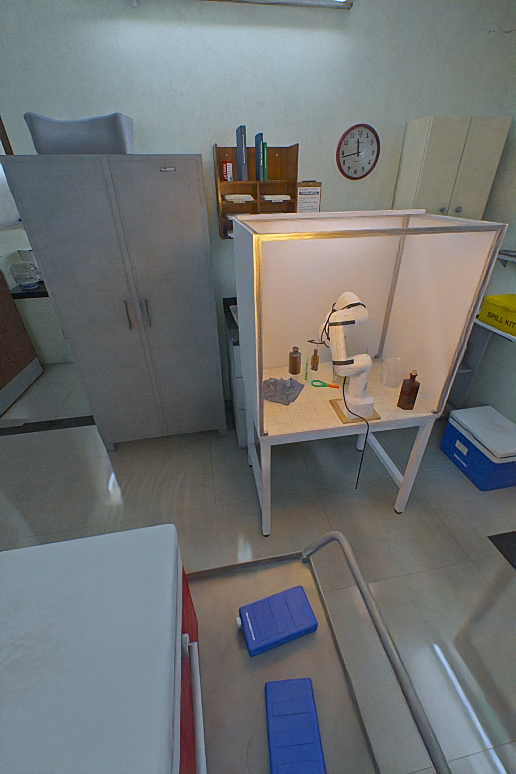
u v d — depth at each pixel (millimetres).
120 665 401
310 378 1840
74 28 1558
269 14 1652
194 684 475
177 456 2396
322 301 1787
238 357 1985
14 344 3046
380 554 1745
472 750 1142
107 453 2434
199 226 1746
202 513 1979
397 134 2028
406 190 2070
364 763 553
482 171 1978
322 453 2397
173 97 1750
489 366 2379
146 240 1735
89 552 526
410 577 1641
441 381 1517
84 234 1669
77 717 363
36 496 2108
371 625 1467
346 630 1453
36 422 2768
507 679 1302
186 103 1772
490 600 1546
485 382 2430
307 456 2374
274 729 567
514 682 1294
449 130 1831
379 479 2181
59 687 385
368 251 1686
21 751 342
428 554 1740
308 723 572
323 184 2098
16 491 2145
